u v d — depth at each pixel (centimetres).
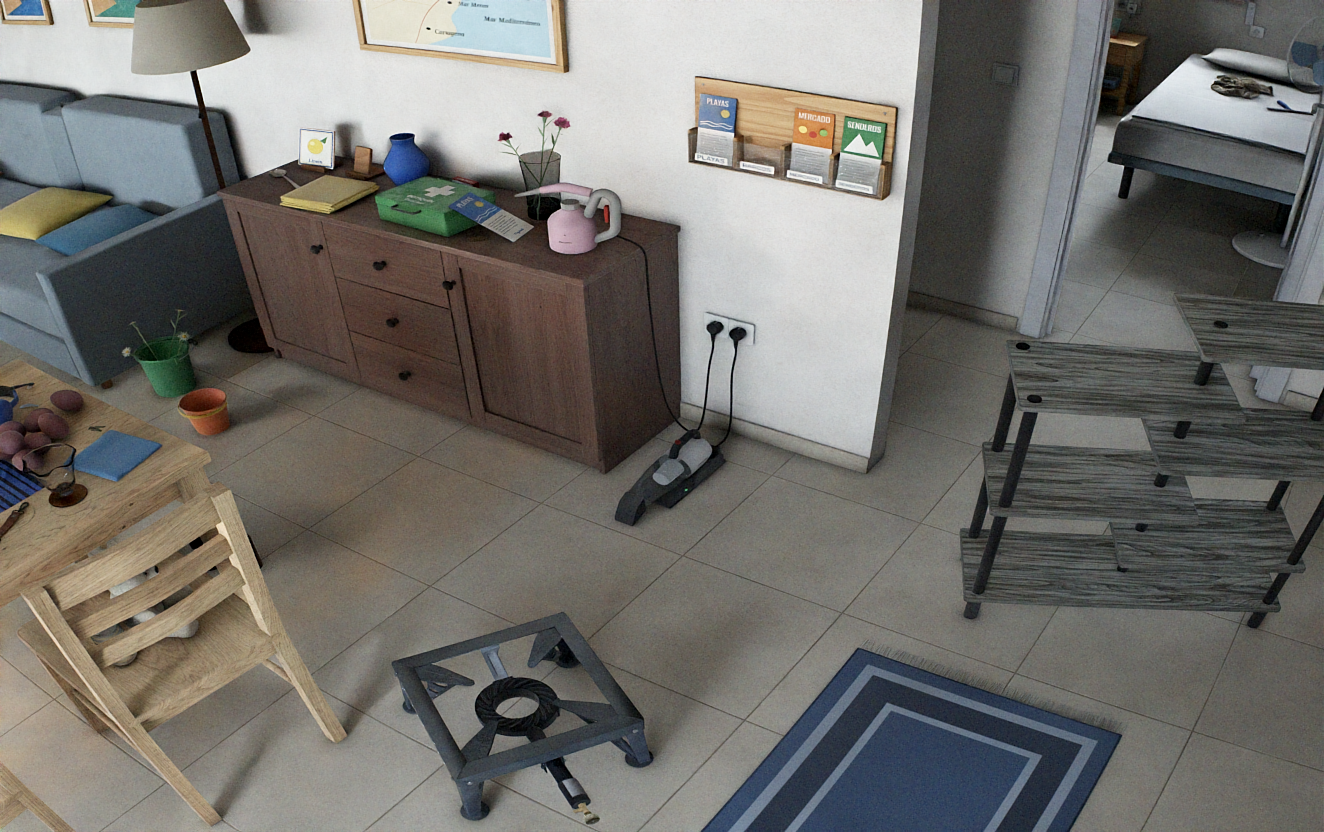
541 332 296.4
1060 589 261.7
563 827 218.4
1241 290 417.1
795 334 302.7
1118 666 251.5
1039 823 212.8
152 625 183.2
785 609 274.3
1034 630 264.0
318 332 357.7
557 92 291.8
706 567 288.6
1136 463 251.9
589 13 269.0
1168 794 216.5
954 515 303.7
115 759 231.1
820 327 296.4
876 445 317.6
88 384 374.6
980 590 260.5
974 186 362.5
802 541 296.4
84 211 401.0
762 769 230.3
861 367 297.5
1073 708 241.1
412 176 323.9
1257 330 210.0
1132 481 246.1
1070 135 330.3
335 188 323.6
